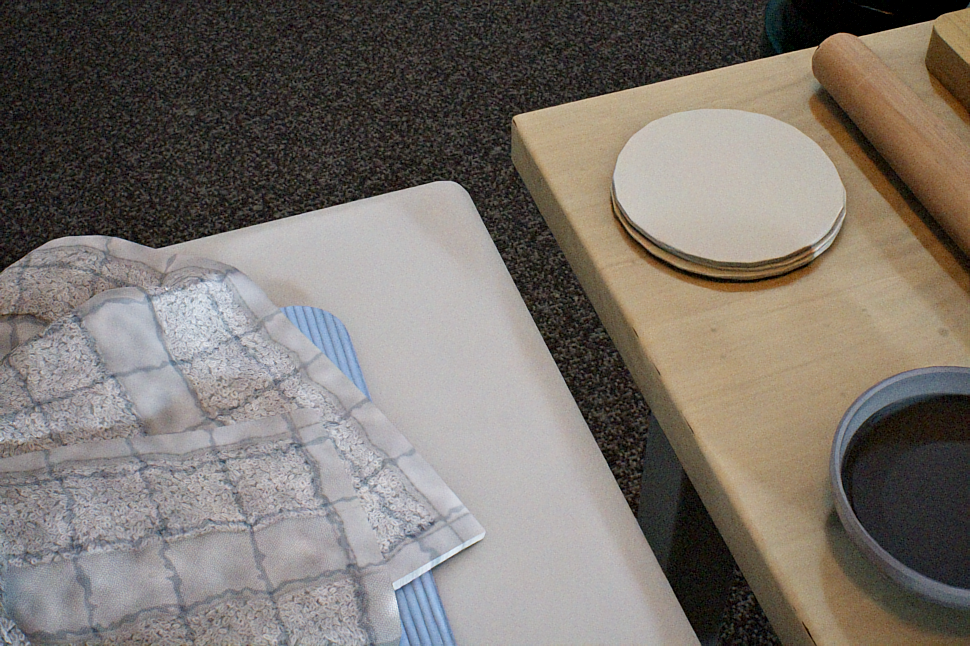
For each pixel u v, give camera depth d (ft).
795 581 1.299
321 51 5.949
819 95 1.857
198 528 1.328
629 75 5.841
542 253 5.051
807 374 1.494
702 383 1.484
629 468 4.340
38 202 5.225
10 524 1.263
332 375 1.540
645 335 1.536
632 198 1.663
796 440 1.427
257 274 1.690
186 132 5.542
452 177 5.354
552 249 5.067
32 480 1.321
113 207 5.210
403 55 5.931
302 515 1.373
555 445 1.502
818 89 1.867
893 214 1.684
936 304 1.571
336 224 1.758
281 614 1.264
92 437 1.406
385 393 1.554
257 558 1.317
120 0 6.236
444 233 1.747
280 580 1.300
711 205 1.654
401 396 1.551
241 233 1.748
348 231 1.748
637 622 1.339
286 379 1.535
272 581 1.297
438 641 1.309
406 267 1.702
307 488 1.404
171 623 1.236
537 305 4.860
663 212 1.645
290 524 1.360
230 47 5.969
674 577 2.182
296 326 1.612
